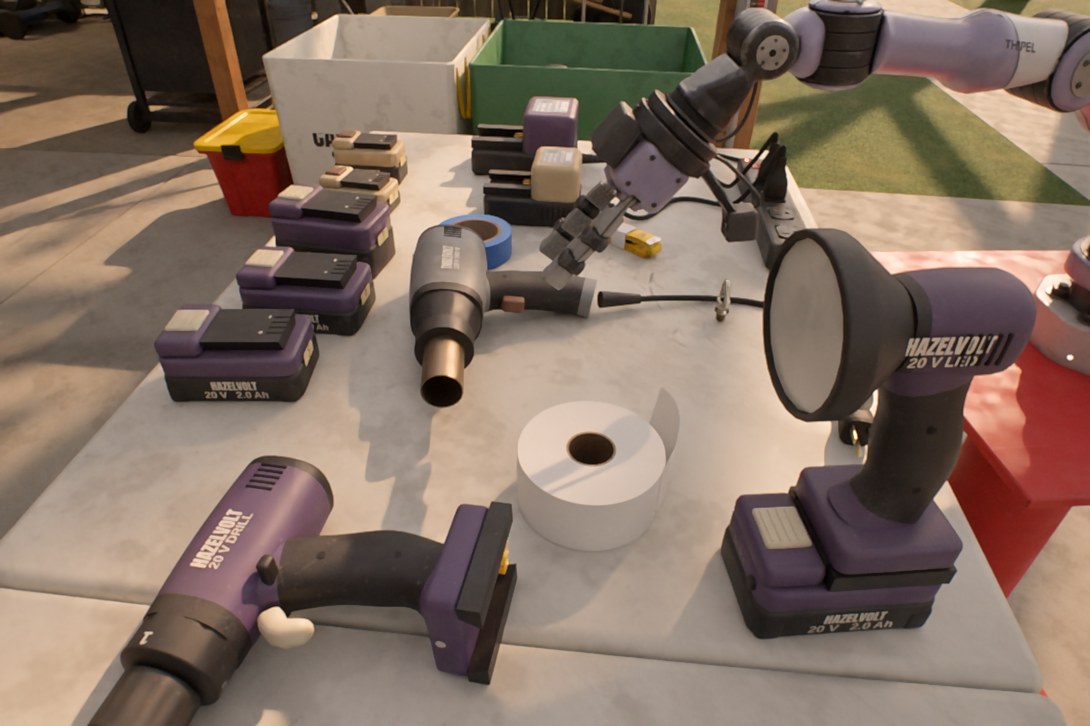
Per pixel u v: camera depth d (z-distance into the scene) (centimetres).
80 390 175.4
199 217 258.4
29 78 414.1
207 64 312.5
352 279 68.0
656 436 49.8
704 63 208.9
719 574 46.1
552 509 45.9
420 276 64.1
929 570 39.6
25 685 39.0
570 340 67.8
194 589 37.7
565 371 63.8
